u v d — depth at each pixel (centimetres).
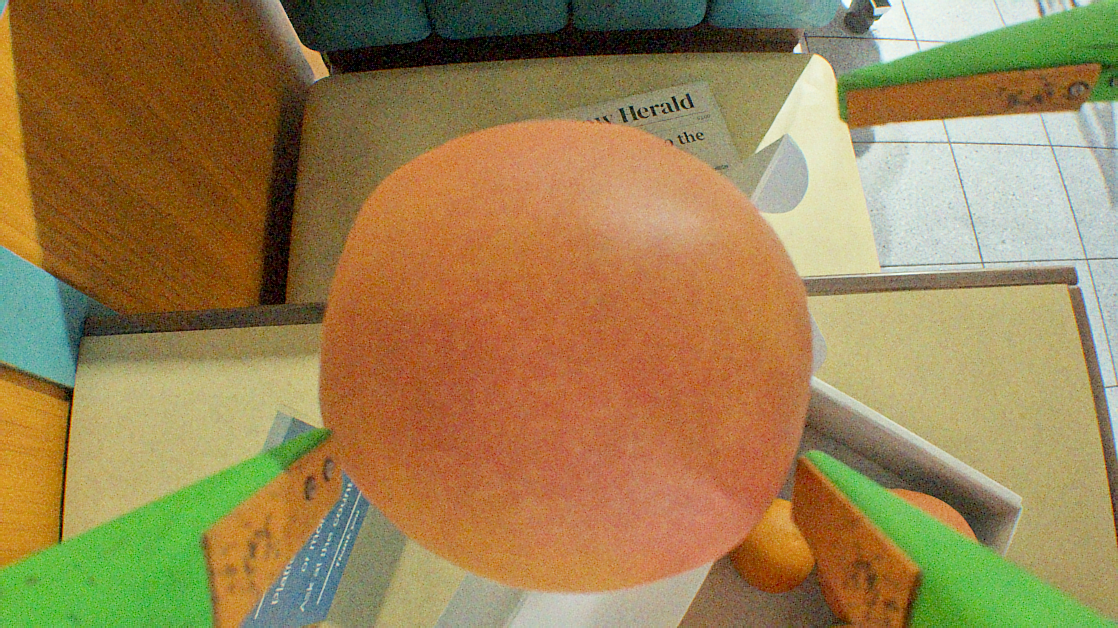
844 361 43.0
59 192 43.2
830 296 44.3
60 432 42.3
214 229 68.0
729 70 84.0
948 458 34.7
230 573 7.4
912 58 10.7
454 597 21.9
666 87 83.1
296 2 74.2
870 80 10.9
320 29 78.5
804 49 139.9
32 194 40.2
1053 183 130.1
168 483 41.2
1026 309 43.8
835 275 44.9
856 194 79.2
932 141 133.0
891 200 128.9
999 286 44.5
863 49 140.0
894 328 43.6
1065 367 42.5
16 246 38.7
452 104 82.8
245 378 43.3
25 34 38.4
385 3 75.6
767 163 20.5
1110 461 40.5
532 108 82.3
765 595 38.7
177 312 44.8
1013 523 34.0
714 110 80.8
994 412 41.7
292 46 90.9
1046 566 38.6
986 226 127.1
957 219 127.6
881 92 10.9
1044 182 130.1
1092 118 135.3
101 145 48.3
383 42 83.2
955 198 129.0
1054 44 9.7
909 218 127.7
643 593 29.8
